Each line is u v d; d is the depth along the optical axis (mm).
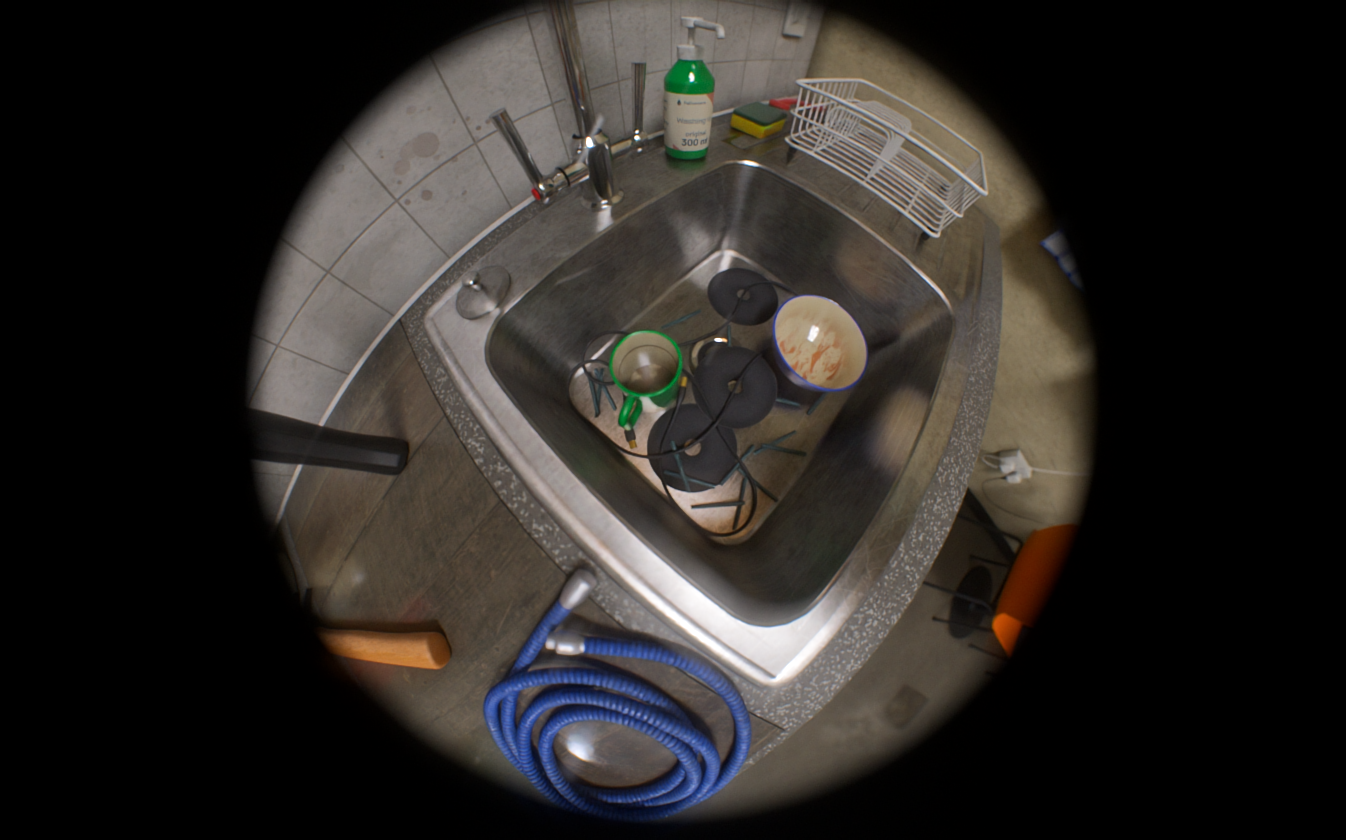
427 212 179
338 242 121
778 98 381
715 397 369
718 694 135
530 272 229
